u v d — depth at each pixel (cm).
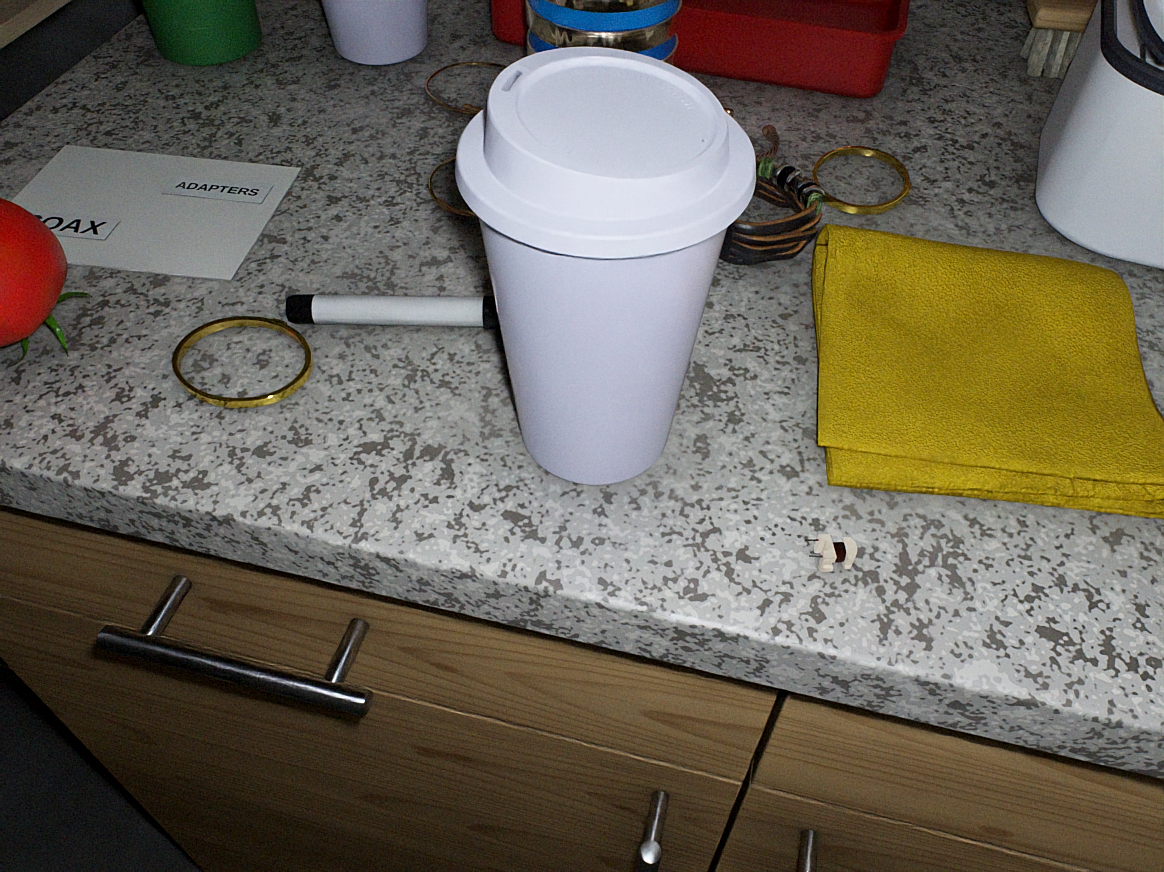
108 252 46.0
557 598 33.9
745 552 34.8
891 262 42.2
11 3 60.2
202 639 51.4
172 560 45.0
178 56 58.7
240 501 36.0
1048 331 41.2
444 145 53.4
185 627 50.7
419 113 55.7
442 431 38.6
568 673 43.3
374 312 41.9
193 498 36.1
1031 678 31.5
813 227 46.5
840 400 38.3
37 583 51.4
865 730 40.3
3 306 37.2
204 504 35.9
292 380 39.7
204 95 56.7
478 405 39.6
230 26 58.1
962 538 35.4
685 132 27.7
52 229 47.1
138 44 61.0
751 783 47.7
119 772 76.9
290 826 76.0
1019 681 31.5
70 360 41.1
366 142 53.5
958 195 50.9
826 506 36.3
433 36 62.5
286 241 47.1
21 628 57.4
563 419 33.4
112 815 115.1
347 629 44.3
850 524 35.8
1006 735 33.1
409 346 42.0
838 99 57.7
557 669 43.3
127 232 47.2
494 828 63.0
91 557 47.1
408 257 46.4
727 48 57.4
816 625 32.8
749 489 36.8
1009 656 32.1
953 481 35.9
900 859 49.6
